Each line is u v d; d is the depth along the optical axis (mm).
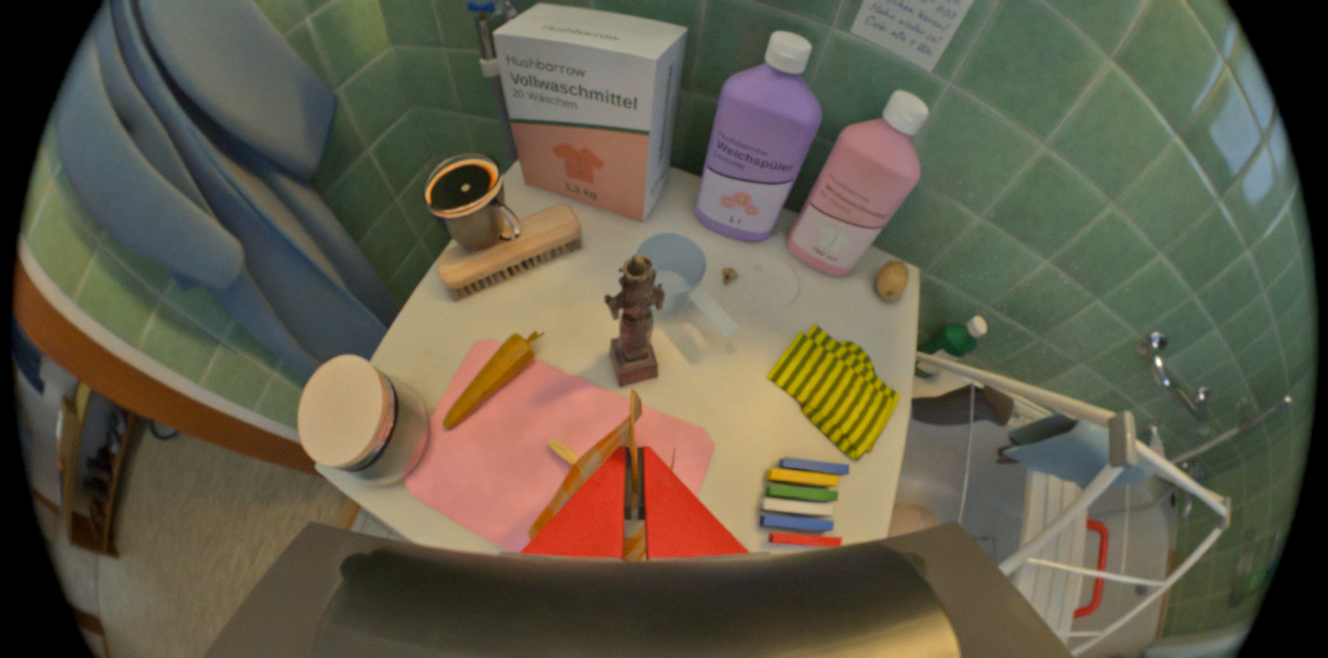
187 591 695
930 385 768
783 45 285
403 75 626
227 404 477
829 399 408
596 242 483
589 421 391
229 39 219
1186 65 121
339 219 639
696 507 104
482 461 363
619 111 364
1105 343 504
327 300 558
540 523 338
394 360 397
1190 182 212
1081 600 848
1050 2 205
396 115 665
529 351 389
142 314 270
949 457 973
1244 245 169
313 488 1022
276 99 338
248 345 503
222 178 286
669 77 355
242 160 344
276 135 355
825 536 346
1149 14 122
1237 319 238
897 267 456
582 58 321
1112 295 427
